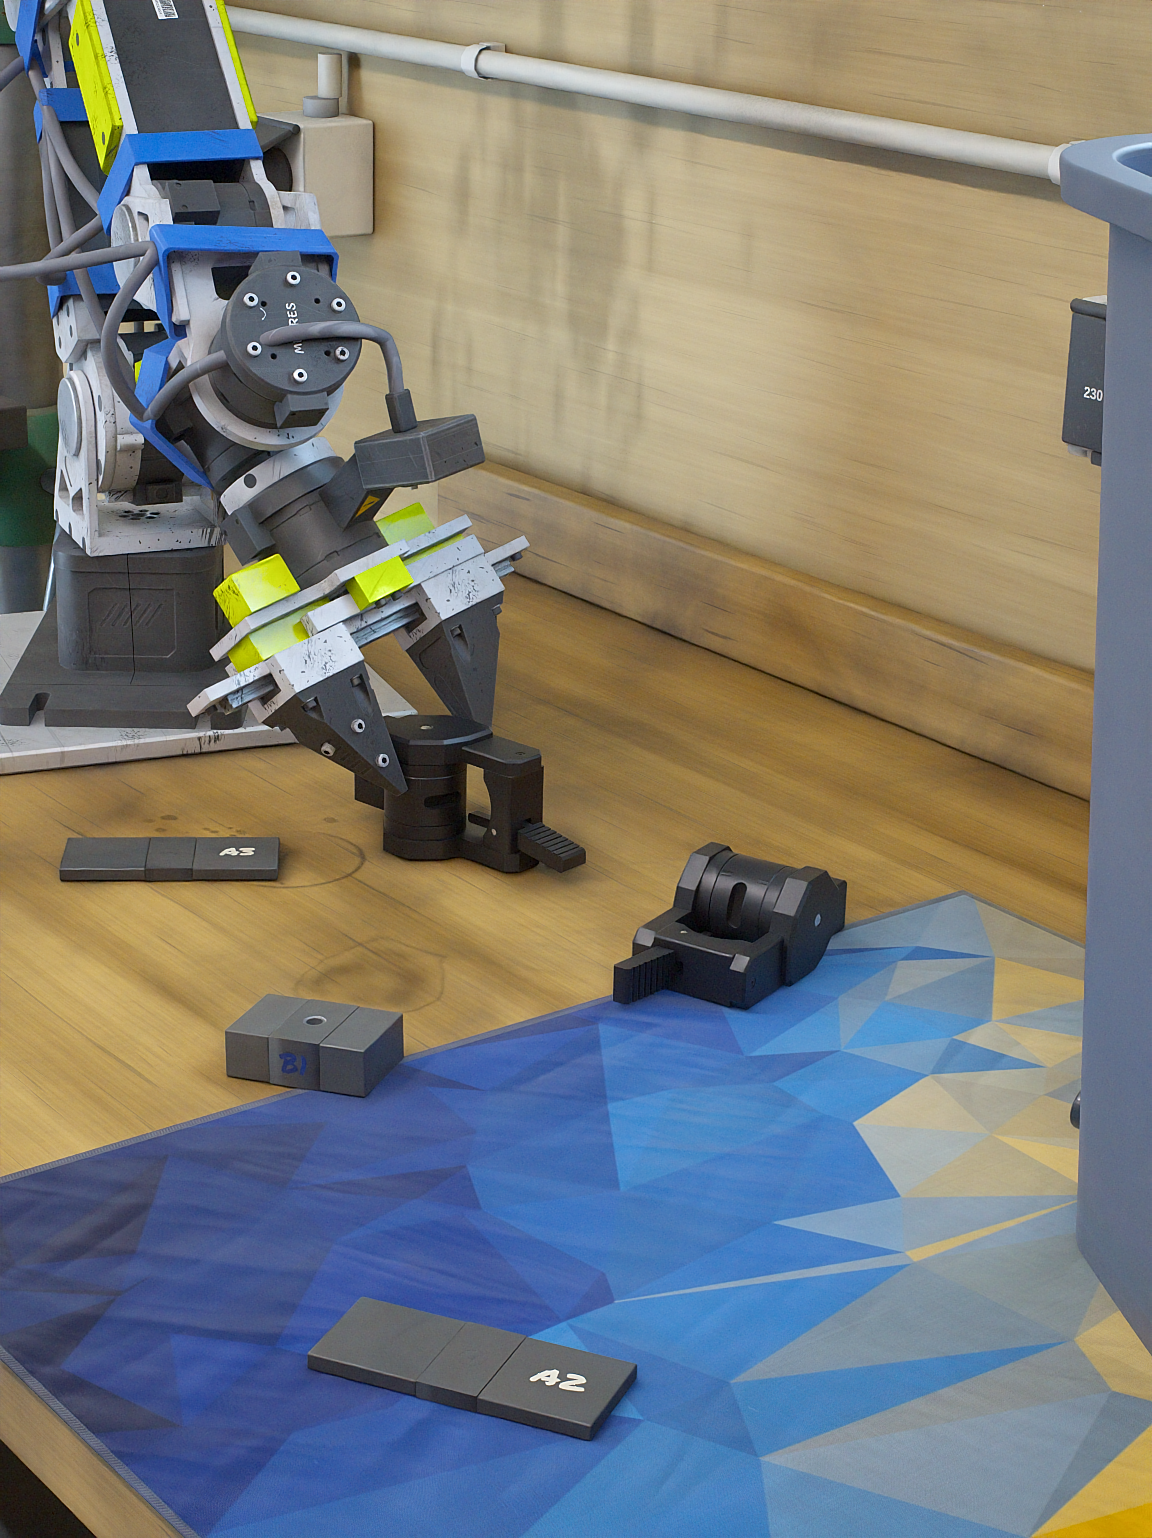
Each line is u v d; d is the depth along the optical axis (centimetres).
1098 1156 98.0
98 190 148.3
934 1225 102.6
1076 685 143.2
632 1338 94.9
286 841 136.7
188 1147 106.9
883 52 149.9
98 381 146.9
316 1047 110.9
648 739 151.7
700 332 166.3
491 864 133.7
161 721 147.8
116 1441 88.6
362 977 122.1
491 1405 90.1
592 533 173.2
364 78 189.1
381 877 132.7
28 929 126.1
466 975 122.5
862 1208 103.7
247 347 124.5
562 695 158.3
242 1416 90.0
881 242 152.7
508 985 121.7
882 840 138.7
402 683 159.6
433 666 136.4
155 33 140.0
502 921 128.2
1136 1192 94.5
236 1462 87.7
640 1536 84.6
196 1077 112.7
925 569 154.8
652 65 165.2
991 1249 101.1
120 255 129.2
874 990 121.7
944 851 137.5
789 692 159.7
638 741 151.4
